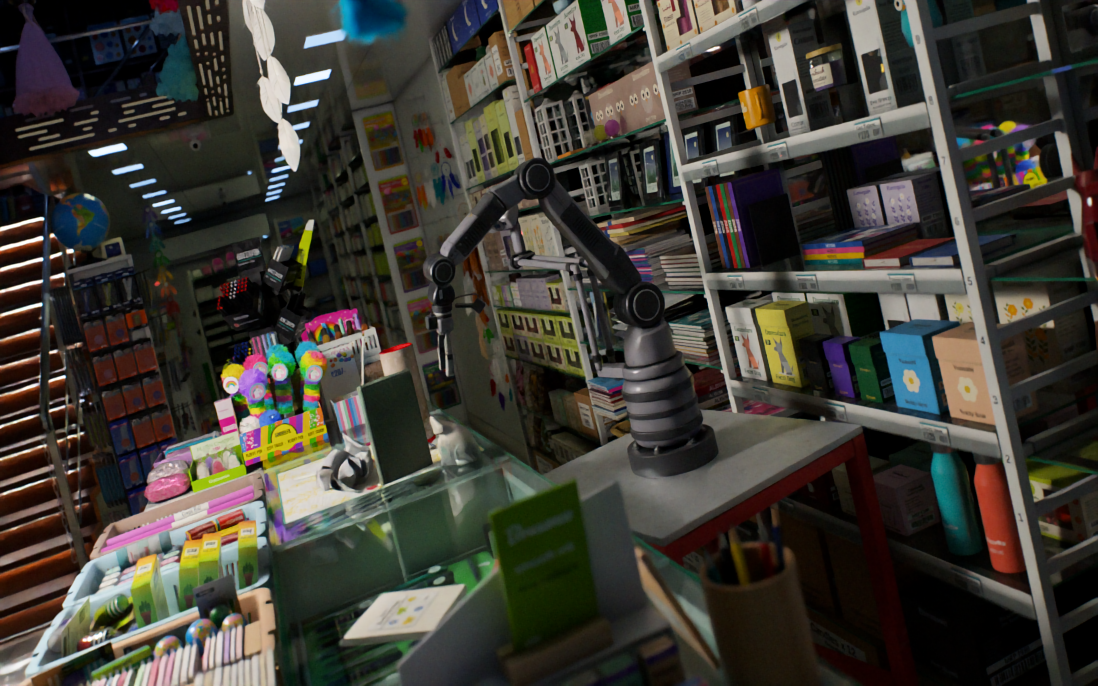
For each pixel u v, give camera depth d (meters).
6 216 7.187
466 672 0.834
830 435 1.878
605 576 0.876
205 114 4.858
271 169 8.370
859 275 1.804
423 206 6.203
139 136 4.940
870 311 2.169
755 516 2.489
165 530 2.194
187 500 2.480
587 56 2.817
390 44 4.462
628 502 1.828
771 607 0.784
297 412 2.812
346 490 1.957
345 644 1.208
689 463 1.904
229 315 3.339
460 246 1.876
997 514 1.651
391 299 7.049
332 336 3.248
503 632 0.845
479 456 1.946
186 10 3.005
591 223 1.935
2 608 4.583
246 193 9.990
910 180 1.905
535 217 3.669
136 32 8.804
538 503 0.803
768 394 2.239
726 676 0.821
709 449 1.930
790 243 2.248
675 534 1.624
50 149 4.672
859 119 1.696
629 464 2.062
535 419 4.481
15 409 5.777
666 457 1.907
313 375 2.658
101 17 8.754
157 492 2.548
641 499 1.824
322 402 3.016
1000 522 1.651
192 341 11.867
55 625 1.716
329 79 4.901
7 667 4.219
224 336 9.442
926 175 1.915
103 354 4.651
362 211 7.429
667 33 2.343
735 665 0.804
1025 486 1.540
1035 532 1.543
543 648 0.811
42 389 4.822
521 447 5.183
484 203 1.891
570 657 0.813
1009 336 1.546
